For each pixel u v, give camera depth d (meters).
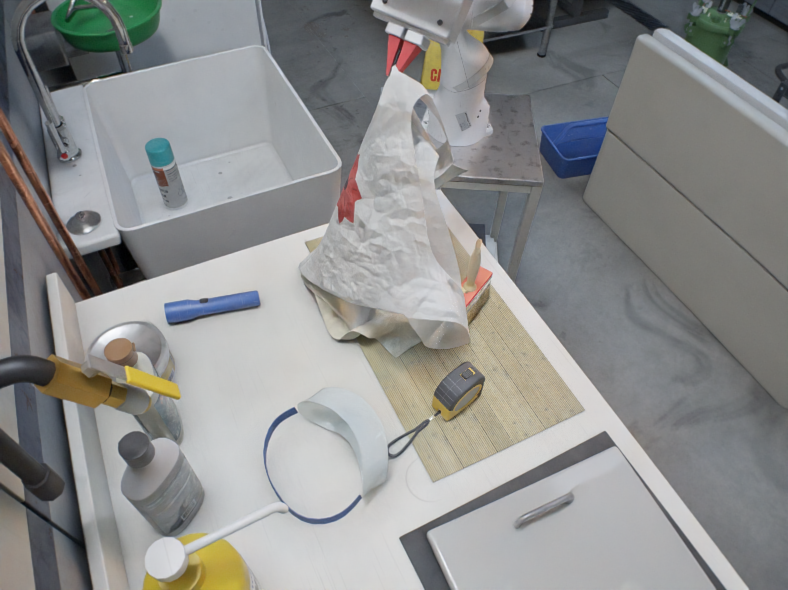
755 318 1.867
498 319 0.959
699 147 1.853
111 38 1.479
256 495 0.770
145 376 0.501
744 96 1.703
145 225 1.137
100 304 0.963
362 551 0.729
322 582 0.704
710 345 2.034
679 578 0.694
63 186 1.205
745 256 1.827
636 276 2.230
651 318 2.104
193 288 0.989
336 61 3.165
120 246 2.162
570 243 2.332
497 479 0.792
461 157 1.437
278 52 3.213
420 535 0.739
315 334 0.935
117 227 1.132
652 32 3.491
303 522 0.749
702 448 1.787
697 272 2.035
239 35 1.986
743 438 1.810
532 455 0.814
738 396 1.906
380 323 0.894
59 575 0.572
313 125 1.360
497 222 1.976
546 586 0.688
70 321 0.884
